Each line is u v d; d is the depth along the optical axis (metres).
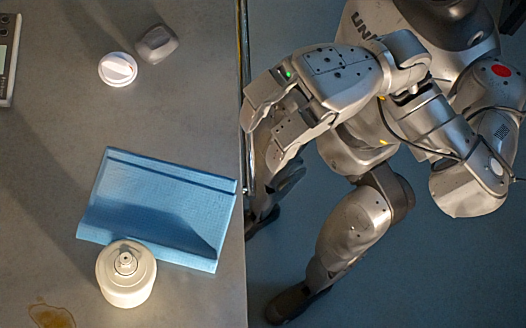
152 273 0.986
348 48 0.793
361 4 1.052
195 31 1.232
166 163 1.139
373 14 1.038
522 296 2.056
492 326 2.018
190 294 1.067
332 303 2.007
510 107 0.922
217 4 1.255
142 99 1.177
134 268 0.970
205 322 1.053
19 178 1.112
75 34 1.212
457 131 0.828
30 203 1.099
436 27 0.987
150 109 1.172
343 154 1.334
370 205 1.353
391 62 0.787
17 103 1.158
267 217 2.062
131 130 1.156
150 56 1.184
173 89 1.188
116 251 0.992
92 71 1.189
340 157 1.343
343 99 0.757
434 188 0.864
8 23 1.184
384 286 2.036
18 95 1.163
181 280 1.073
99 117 1.160
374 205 1.352
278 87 0.783
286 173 1.678
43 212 1.095
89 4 1.235
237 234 1.106
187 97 1.185
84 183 1.117
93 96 1.172
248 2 2.348
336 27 2.339
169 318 1.052
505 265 2.086
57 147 1.135
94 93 1.174
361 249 1.432
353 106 0.763
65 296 1.052
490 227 2.126
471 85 0.969
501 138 0.891
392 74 0.789
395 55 0.799
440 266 2.070
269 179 1.645
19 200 1.099
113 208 1.104
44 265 1.066
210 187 1.129
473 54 0.986
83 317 1.043
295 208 2.101
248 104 0.812
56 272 1.063
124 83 1.180
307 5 2.361
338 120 0.769
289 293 1.967
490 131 0.895
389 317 2.005
